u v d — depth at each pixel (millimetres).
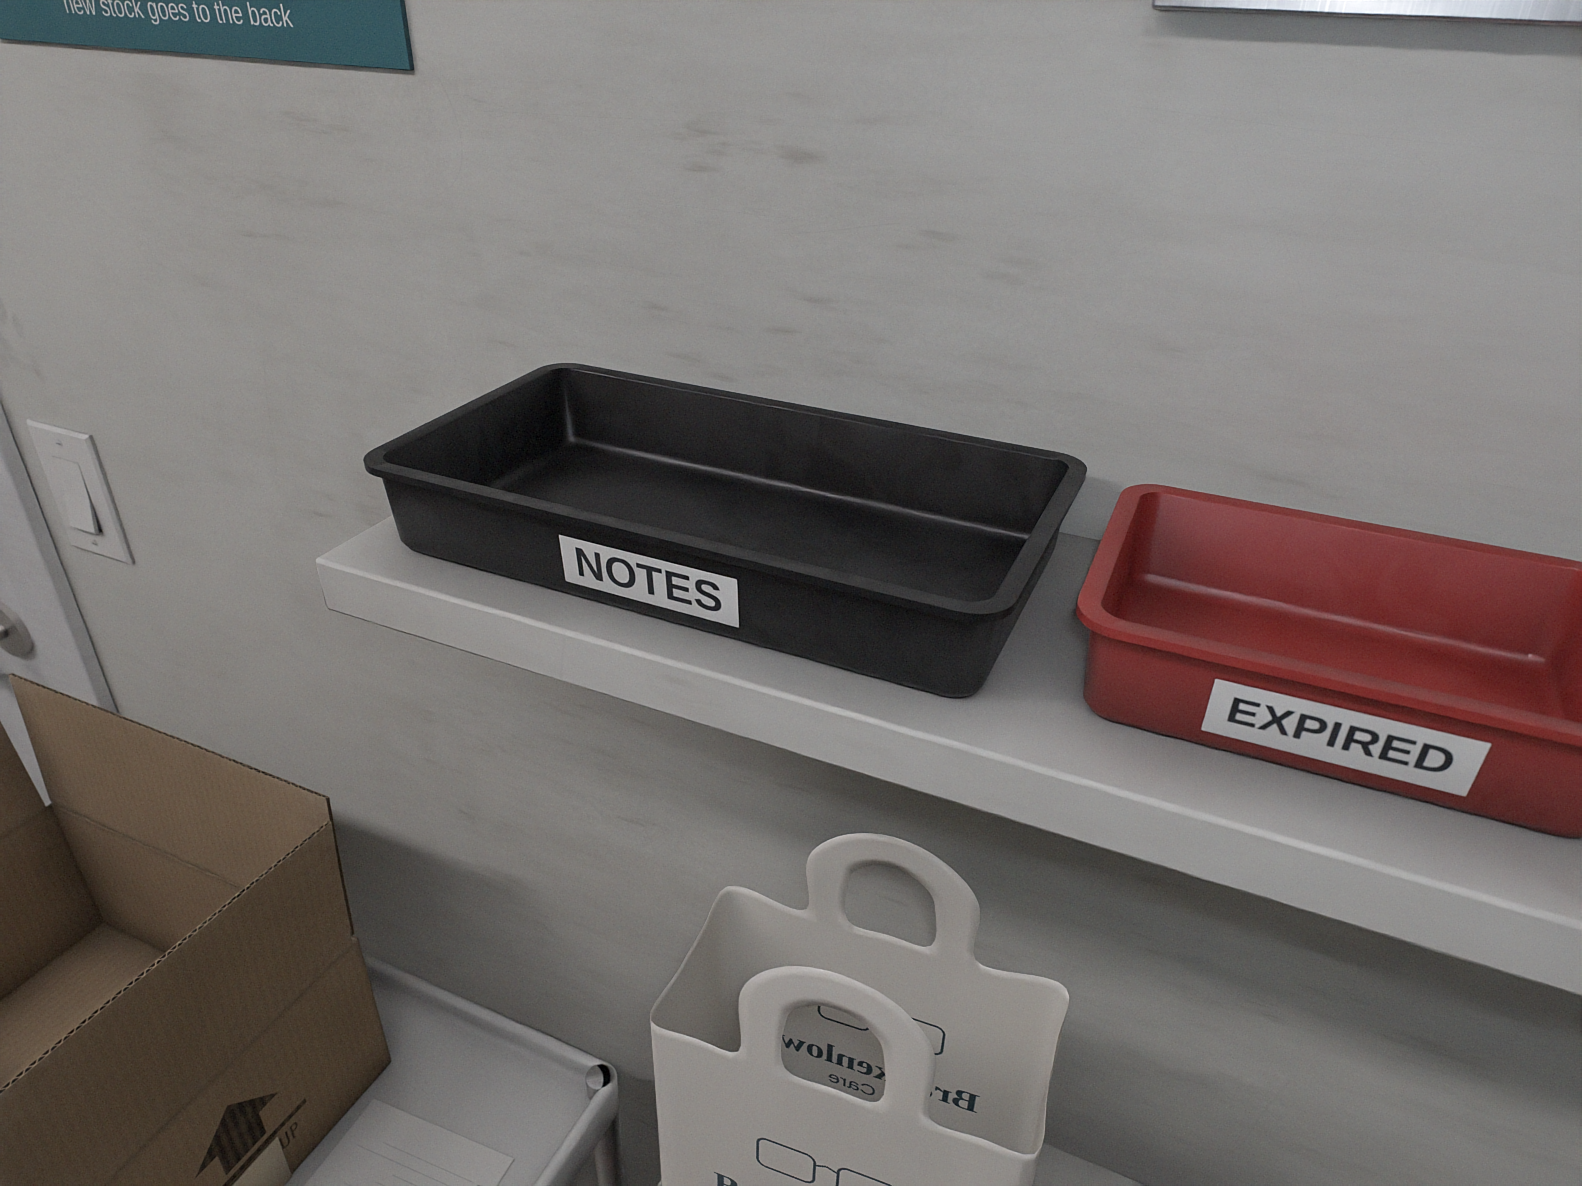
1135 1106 756
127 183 748
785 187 550
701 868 835
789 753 737
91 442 906
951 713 435
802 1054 702
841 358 582
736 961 682
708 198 571
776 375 604
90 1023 636
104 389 869
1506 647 469
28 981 1005
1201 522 499
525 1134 891
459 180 632
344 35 614
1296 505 518
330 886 807
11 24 718
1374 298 463
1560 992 579
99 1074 655
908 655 436
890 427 563
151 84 697
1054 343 530
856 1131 546
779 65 523
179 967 688
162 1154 727
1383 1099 662
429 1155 872
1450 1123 650
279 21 628
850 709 436
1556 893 357
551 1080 933
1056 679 457
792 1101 553
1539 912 350
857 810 735
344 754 972
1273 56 438
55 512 986
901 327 559
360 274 698
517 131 600
